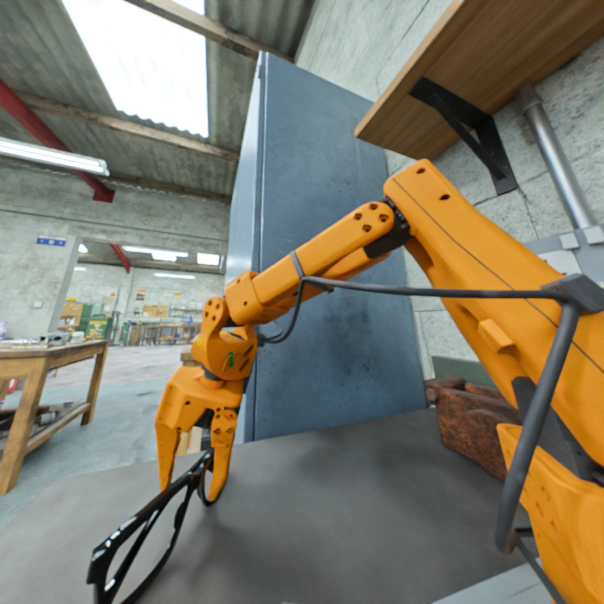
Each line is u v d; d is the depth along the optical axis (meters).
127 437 1.734
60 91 2.196
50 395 2.680
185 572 0.131
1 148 2.029
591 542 0.057
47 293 3.225
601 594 0.055
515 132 0.365
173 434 0.158
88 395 1.990
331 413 0.372
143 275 10.923
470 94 0.359
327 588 0.123
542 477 0.070
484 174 0.402
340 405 0.382
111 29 1.631
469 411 0.240
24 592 0.120
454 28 0.279
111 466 1.388
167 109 2.320
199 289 11.720
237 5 1.456
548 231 0.317
